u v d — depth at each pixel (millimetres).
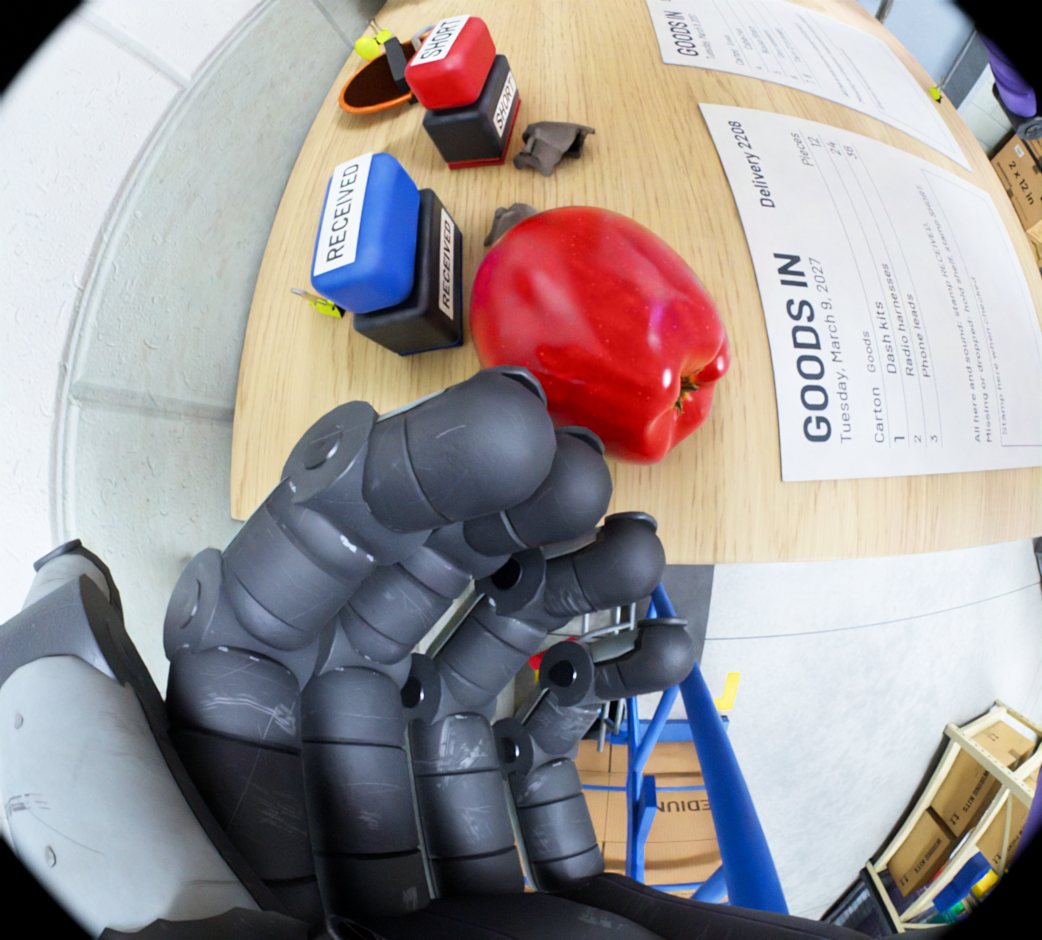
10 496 66
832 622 868
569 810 94
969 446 113
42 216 55
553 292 88
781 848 804
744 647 932
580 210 95
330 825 54
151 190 117
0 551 57
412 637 94
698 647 957
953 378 116
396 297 126
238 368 219
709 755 206
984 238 98
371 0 211
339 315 188
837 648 856
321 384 192
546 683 116
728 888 95
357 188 105
